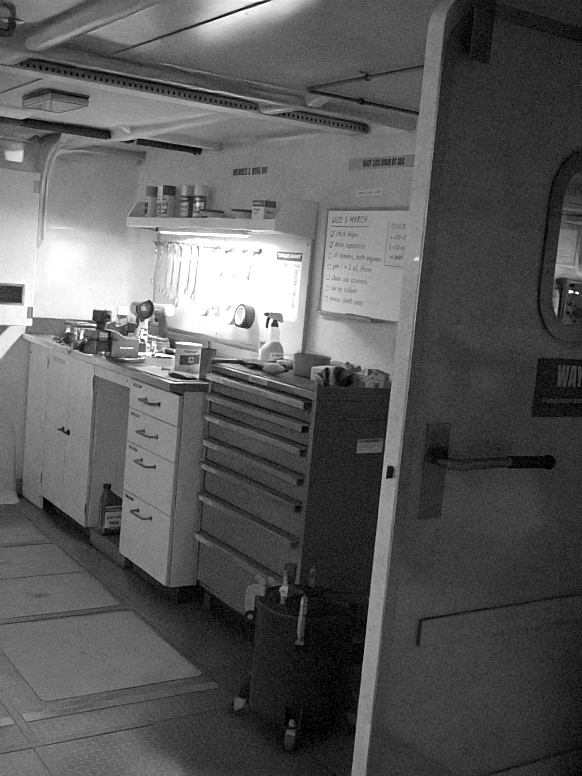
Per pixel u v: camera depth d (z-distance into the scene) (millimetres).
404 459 1957
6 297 4967
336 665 2885
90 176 5391
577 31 2033
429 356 1957
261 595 2981
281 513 3399
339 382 3358
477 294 2000
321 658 2853
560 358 2161
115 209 5496
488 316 2026
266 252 4344
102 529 4550
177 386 3797
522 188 2023
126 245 5564
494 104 1948
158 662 3364
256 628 2953
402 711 2066
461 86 1896
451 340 1982
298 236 4162
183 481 3875
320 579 3341
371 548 3442
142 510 4091
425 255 1907
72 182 5342
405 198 3567
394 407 1968
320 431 3247
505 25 1932
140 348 4414
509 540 2162
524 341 2093
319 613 2868
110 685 3152
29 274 5001
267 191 4378
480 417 2058
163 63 2929
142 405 4100
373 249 3710
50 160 5122
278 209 4299
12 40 2721
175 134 4566
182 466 3863
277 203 4306
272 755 2800
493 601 2164
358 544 3408
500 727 2240
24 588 3967
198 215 4718
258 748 2833
